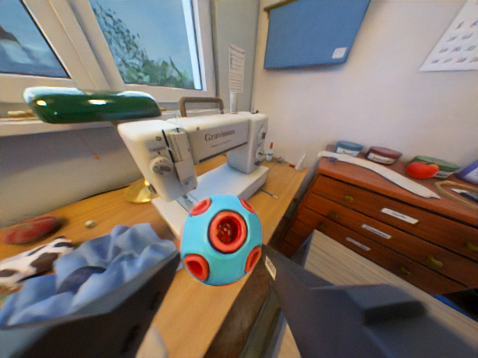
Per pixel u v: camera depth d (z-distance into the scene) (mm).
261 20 676
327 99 649
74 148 357
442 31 393
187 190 244
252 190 437
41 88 219
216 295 229
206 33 517
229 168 474
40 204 348
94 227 328
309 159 849
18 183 308
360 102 579
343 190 456
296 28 564
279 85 763
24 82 271
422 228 363
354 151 553
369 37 485
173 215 280
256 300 724
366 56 510
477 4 344
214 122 241
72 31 286
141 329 58
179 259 95
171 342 183
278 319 509
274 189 507
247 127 333
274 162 722
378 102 544
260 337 526
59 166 348
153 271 68
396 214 386
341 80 586
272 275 86
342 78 581
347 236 526
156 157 170
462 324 220
